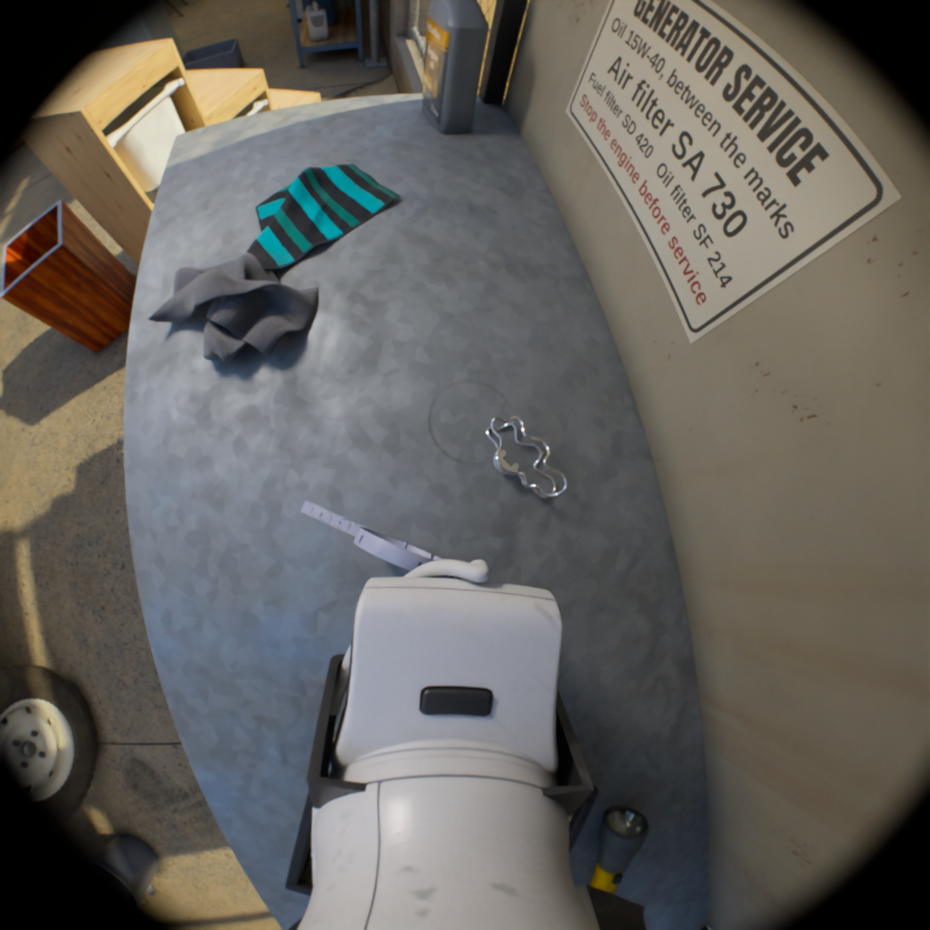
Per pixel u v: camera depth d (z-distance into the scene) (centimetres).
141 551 27.1
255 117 38.7
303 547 30.4
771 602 23.9
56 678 69.7
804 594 20.7
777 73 11.7
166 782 80.1
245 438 31.1
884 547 14.5
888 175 9.3
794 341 18.8
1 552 80.0
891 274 11.3
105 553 92.9
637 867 28.5
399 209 38.7
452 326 36.8
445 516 33.2
